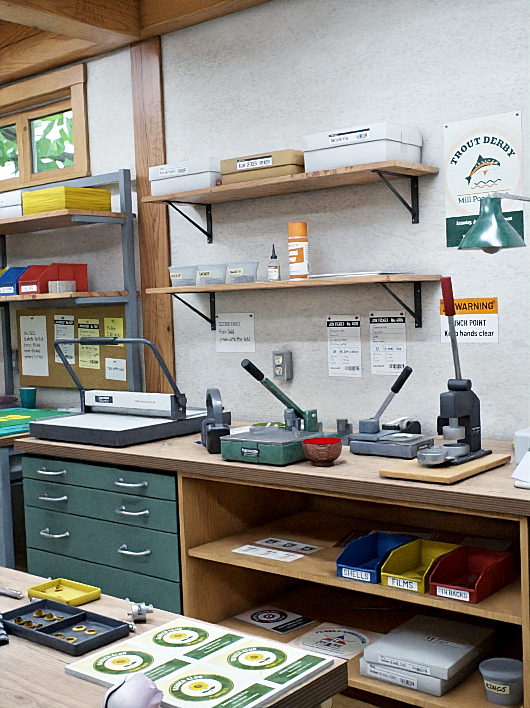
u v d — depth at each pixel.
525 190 2.705
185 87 3.566
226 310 3.508
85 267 3.846
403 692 2.275
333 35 3.105
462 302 2.861
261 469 2.467
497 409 2.811
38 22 3.307
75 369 4.048
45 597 1.462
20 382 4.321
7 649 1.272
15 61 4.073
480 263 2.814
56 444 3.054
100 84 3.883
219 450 2.730
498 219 2.309
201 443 2.946
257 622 2.794
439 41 2.852
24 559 4.318
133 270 3.743
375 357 3.084
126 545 2.879
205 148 3.520
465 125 2.813
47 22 3.311
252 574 2.950
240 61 3.377
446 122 2.855
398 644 2.395
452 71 2.830
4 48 4.119
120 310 3.829
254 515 2.956
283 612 2.875
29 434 3.348
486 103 2.765
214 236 3.521
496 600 2.162
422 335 2.963
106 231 3.924
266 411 3.413
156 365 3.757
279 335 3.347
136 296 3.830
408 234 2.970
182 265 3.643
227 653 1.207
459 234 2.852
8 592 1.504
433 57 2.869
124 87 3.789
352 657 2.508
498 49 2.729
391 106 2.978
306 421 2.669
